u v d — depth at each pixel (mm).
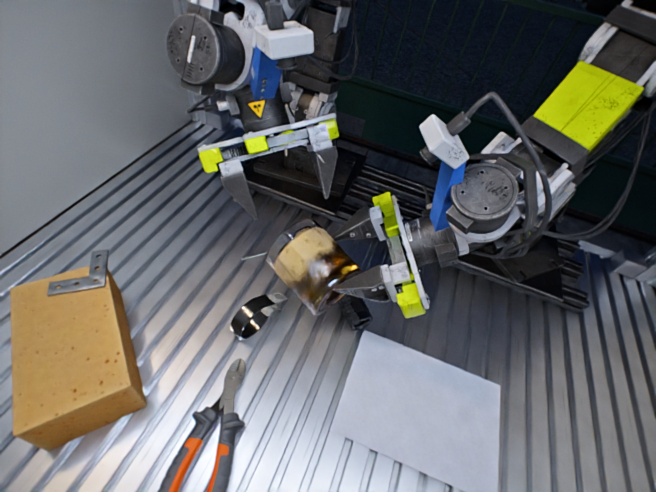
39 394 354
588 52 374
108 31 559
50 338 391
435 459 433
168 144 762
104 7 539
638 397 529
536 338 572
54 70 504
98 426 398
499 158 326
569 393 527
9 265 520
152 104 702
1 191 497
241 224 640
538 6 1529
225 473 374
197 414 407
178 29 311
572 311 617
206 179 706
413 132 2130
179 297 526
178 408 428
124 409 401
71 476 371
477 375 514
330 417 458
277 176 681
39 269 530
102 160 638
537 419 485
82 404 353
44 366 371
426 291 602
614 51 364
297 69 569
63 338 393
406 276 367
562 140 370
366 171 753
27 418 339
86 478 373
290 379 483
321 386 471
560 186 347
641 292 683
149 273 546
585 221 2175
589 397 530
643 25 350
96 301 427
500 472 445
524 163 323
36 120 506
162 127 752
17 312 404
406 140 2181
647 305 658
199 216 638
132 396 390
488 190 316
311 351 501
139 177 682
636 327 620
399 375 496
